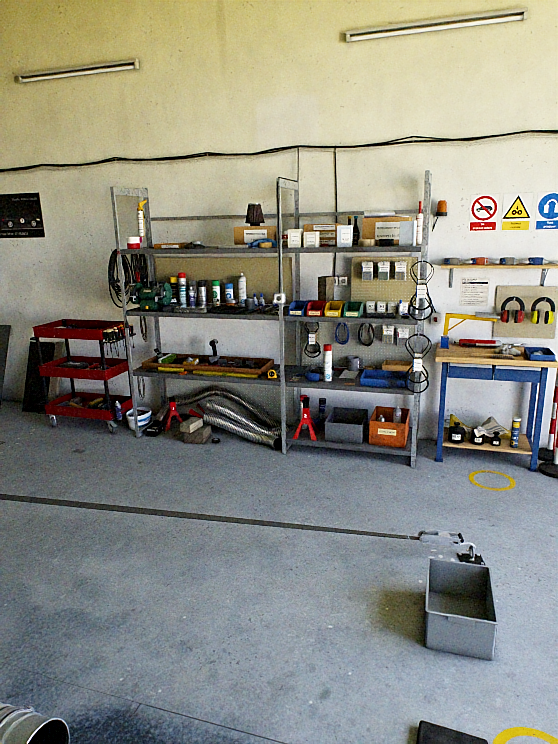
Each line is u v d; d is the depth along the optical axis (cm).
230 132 438.5
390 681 217.6
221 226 462.4
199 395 493.7
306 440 428.4
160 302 439.4
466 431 424.4
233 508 353.4
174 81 441.2
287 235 423.6
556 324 403.3
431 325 431.3
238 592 272.5
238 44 418.4
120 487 385.8
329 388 408.9
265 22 408.2
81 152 483.7
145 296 443.9
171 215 473.7
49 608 264.3
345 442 422.7
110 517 346.1
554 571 282.7
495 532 319.1
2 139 504.7
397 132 401.0
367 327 439.2
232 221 458.2
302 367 459.9
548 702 206.4
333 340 450.9
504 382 426.0
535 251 394.4
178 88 441.7
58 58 466.3
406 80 390.0
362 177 417.0
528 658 227.2
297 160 428.4
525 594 265.9
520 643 235.4
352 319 389.2
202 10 419.7
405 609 257.7
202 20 421.7
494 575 280.7
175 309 439.8
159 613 259.0
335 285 446.1
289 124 422.9
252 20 410.6
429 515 339.2
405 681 217.4
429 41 379.1
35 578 287.3
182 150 454.8
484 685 214.6
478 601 261.1
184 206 467.7
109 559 302.2
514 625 245.9
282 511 348.2
